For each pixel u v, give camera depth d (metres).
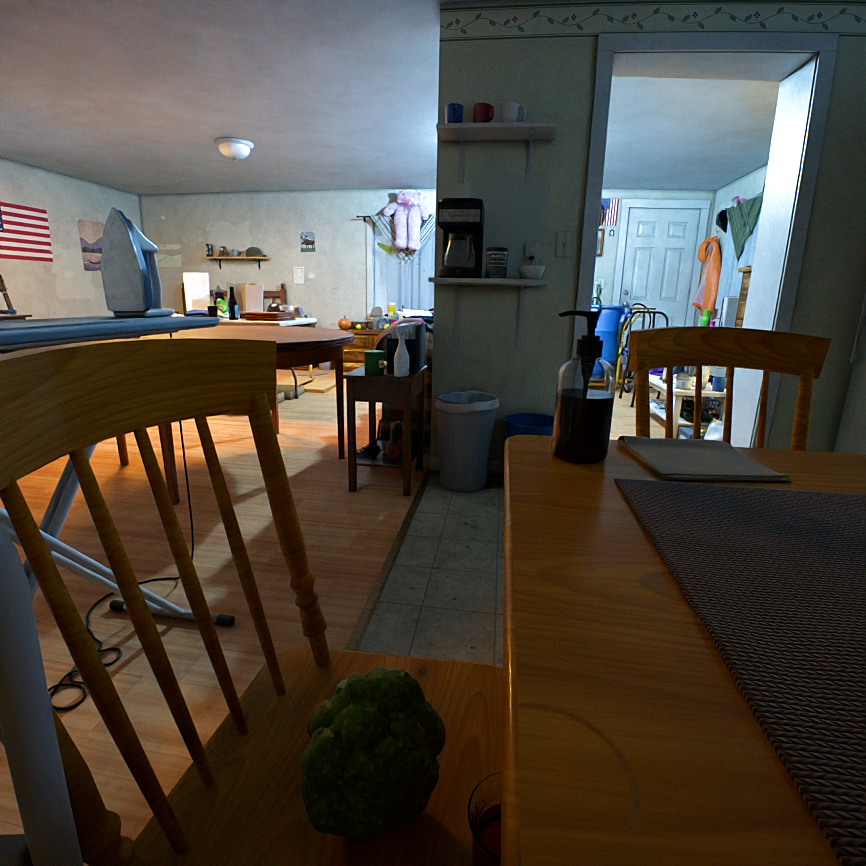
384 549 1.855
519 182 2.291
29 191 4.922
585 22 2.084
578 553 0.378
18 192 4.804
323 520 2.082
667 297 5.882
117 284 1.194
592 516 0.445
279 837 0.433
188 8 2.183
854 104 2.014
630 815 0.181
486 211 2.345
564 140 2.218
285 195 6.207
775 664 0.257
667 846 0.170
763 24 1.989
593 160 2.209
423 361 2.547
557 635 0.284
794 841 0.170
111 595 1.516
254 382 0.586
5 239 4.713
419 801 0.437
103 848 0.312
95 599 1.492
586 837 0.173
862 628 0.287
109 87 3.042
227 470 2.643
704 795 0.189
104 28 2.337
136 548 1.806
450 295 2.471
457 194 2.344
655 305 5.922
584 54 2.117
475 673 0.641
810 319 2.259
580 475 0.550
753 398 2.436
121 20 2.270
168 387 0.492
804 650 0.268
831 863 0.162
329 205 6.163
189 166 5.011
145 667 1.225
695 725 0.222
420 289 6.152
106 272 1.189
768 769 0.199
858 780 0.190
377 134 3.970
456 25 2.157
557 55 2.133
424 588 1.610
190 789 0.473
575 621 0.297
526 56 2.151
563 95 2.171
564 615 0.303
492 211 2.341
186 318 1.221
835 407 2.342
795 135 2.142
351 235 6.221
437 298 2.484
